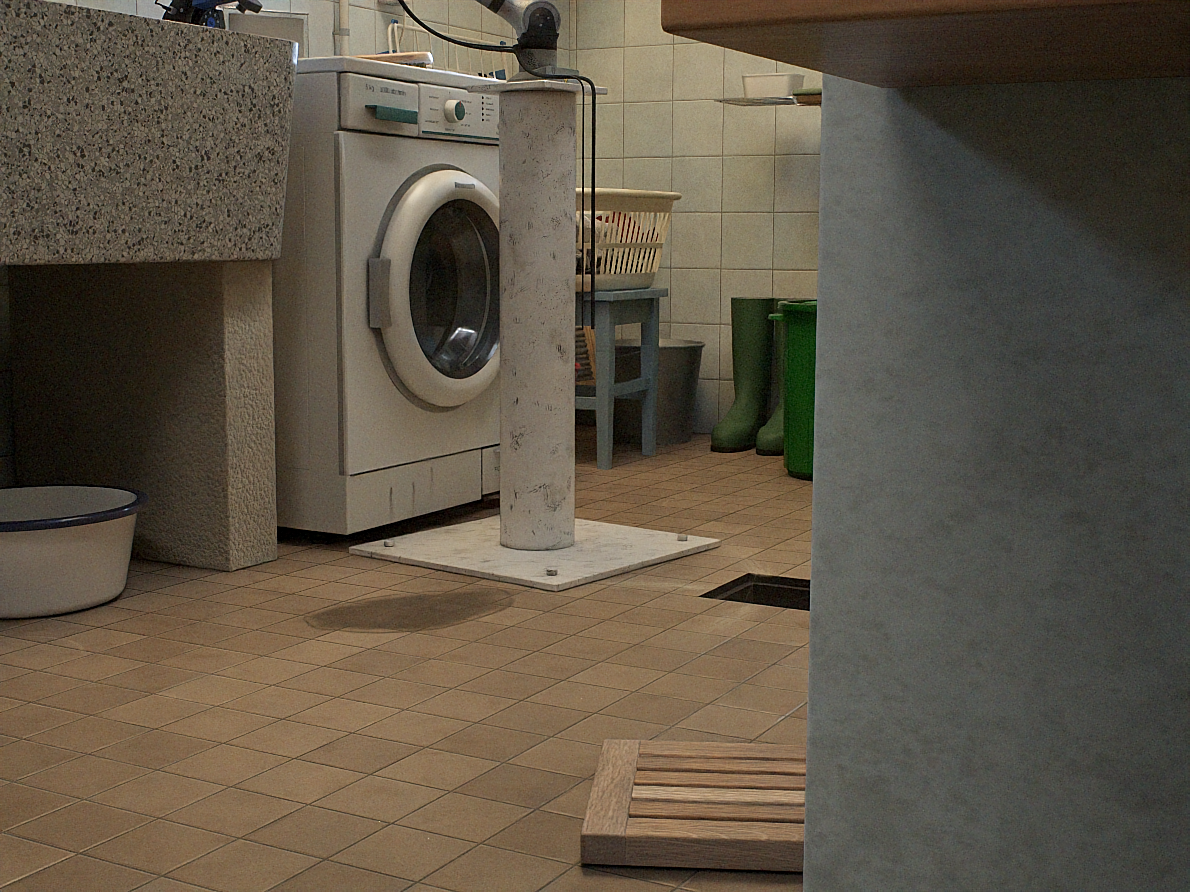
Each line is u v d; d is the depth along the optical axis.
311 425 2.765
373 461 2.801
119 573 2.372
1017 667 0.474
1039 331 0.460
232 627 2.230
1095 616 0.461
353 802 1.549
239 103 2.441
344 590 2.465
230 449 2.568
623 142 4.436
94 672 1.999
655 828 1.399
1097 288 0.451
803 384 3.548
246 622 2.259
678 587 2.498
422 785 1.598
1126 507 0.454
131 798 1.556
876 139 0.477
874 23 0.325
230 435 2.566
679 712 1.847
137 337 2.631
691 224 4.363
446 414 2.993
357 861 1.404
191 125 2.357
